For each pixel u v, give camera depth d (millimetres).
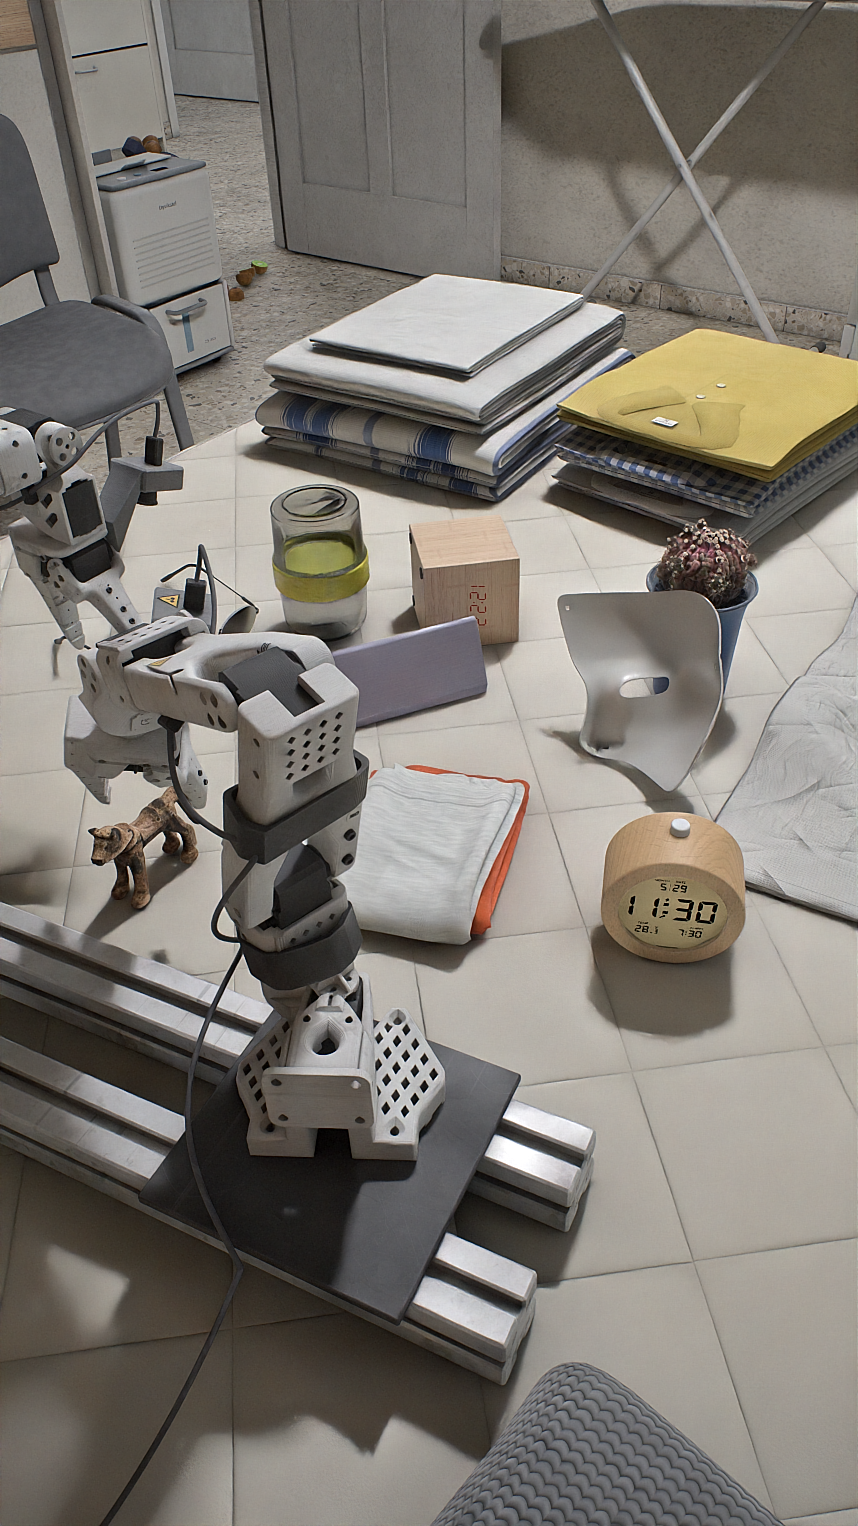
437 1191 570
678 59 3115
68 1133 611
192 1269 593
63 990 694
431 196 3675
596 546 1175
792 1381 539
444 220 3674
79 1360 559
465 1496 443
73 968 702
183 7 6603
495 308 1373
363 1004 590
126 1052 702
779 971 731
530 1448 446
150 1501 510
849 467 1266
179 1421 535
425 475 1290
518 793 837
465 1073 624
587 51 3254
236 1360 556
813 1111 651
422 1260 542
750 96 3052
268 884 541
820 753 867
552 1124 604
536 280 3722
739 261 3296
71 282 2855
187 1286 586
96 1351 562
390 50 3501
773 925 762
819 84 2937
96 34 5097
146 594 1135
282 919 569
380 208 3808
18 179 2129
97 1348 563
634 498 1191
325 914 585
